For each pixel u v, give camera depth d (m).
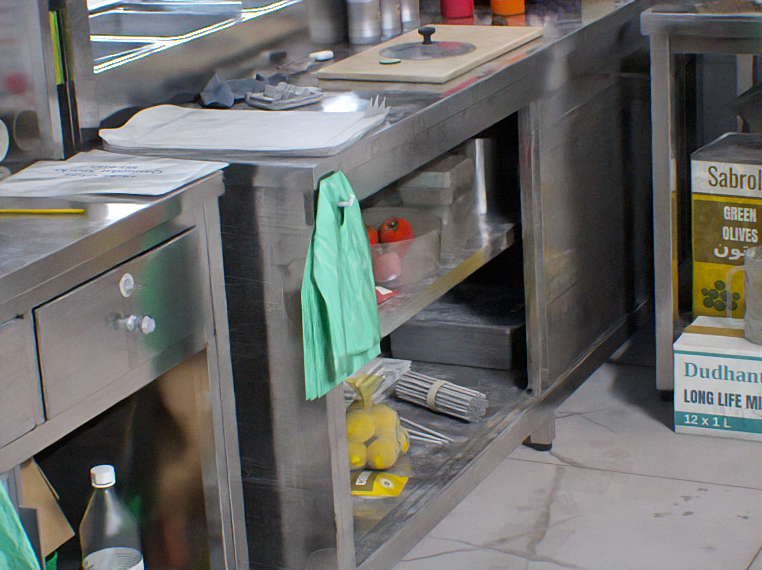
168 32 3.627
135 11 3.658
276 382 3.026
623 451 3.954
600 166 4.069
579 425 4.104
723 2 4.022
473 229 3.794
